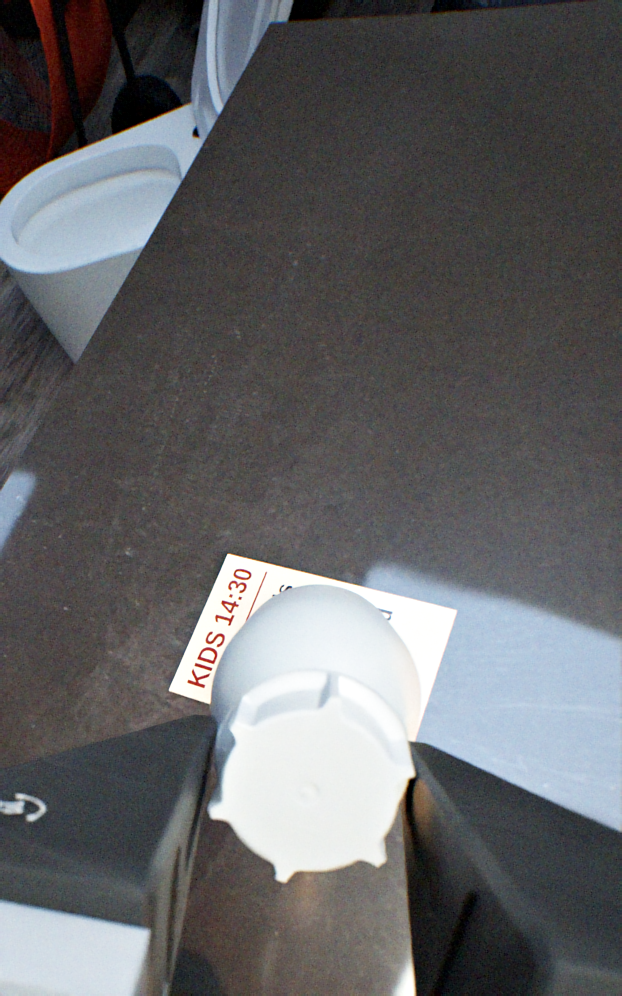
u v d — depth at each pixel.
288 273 0.380
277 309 0.373
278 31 0.455
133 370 0.382
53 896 0.058
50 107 1.535
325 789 0.082
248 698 0.093
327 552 0.314
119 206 1.313
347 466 0.328
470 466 0.312
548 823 0.075
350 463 0.328
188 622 0.319
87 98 1.509
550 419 0.311
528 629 0.281
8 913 0.058
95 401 0.381
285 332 0.366
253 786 0.084
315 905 0.264
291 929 0.263
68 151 1.867
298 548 0.319
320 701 0.083
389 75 0.415
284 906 0.266
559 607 0.281
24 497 0.369
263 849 0.086
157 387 0.374
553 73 0.383
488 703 0.274
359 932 0.257
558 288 0.334
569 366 0.318
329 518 0.320
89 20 1.370
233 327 0.376
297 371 0.355
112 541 0.345
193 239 0.408
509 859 0.064
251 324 0.374
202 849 0.281
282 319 0.370
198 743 0.096
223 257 0.397
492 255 0.351
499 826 0.073
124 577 0.336
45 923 0.057
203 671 0.307
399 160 0.389
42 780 0.076
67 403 0.385
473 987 0.062
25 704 0.324
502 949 0.057
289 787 0.083
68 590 0.341
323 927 0.260
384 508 0.315
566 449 0.304
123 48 1.426
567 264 0.338
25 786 0.074
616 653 0.269
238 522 0.331
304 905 0.264
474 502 0.306
